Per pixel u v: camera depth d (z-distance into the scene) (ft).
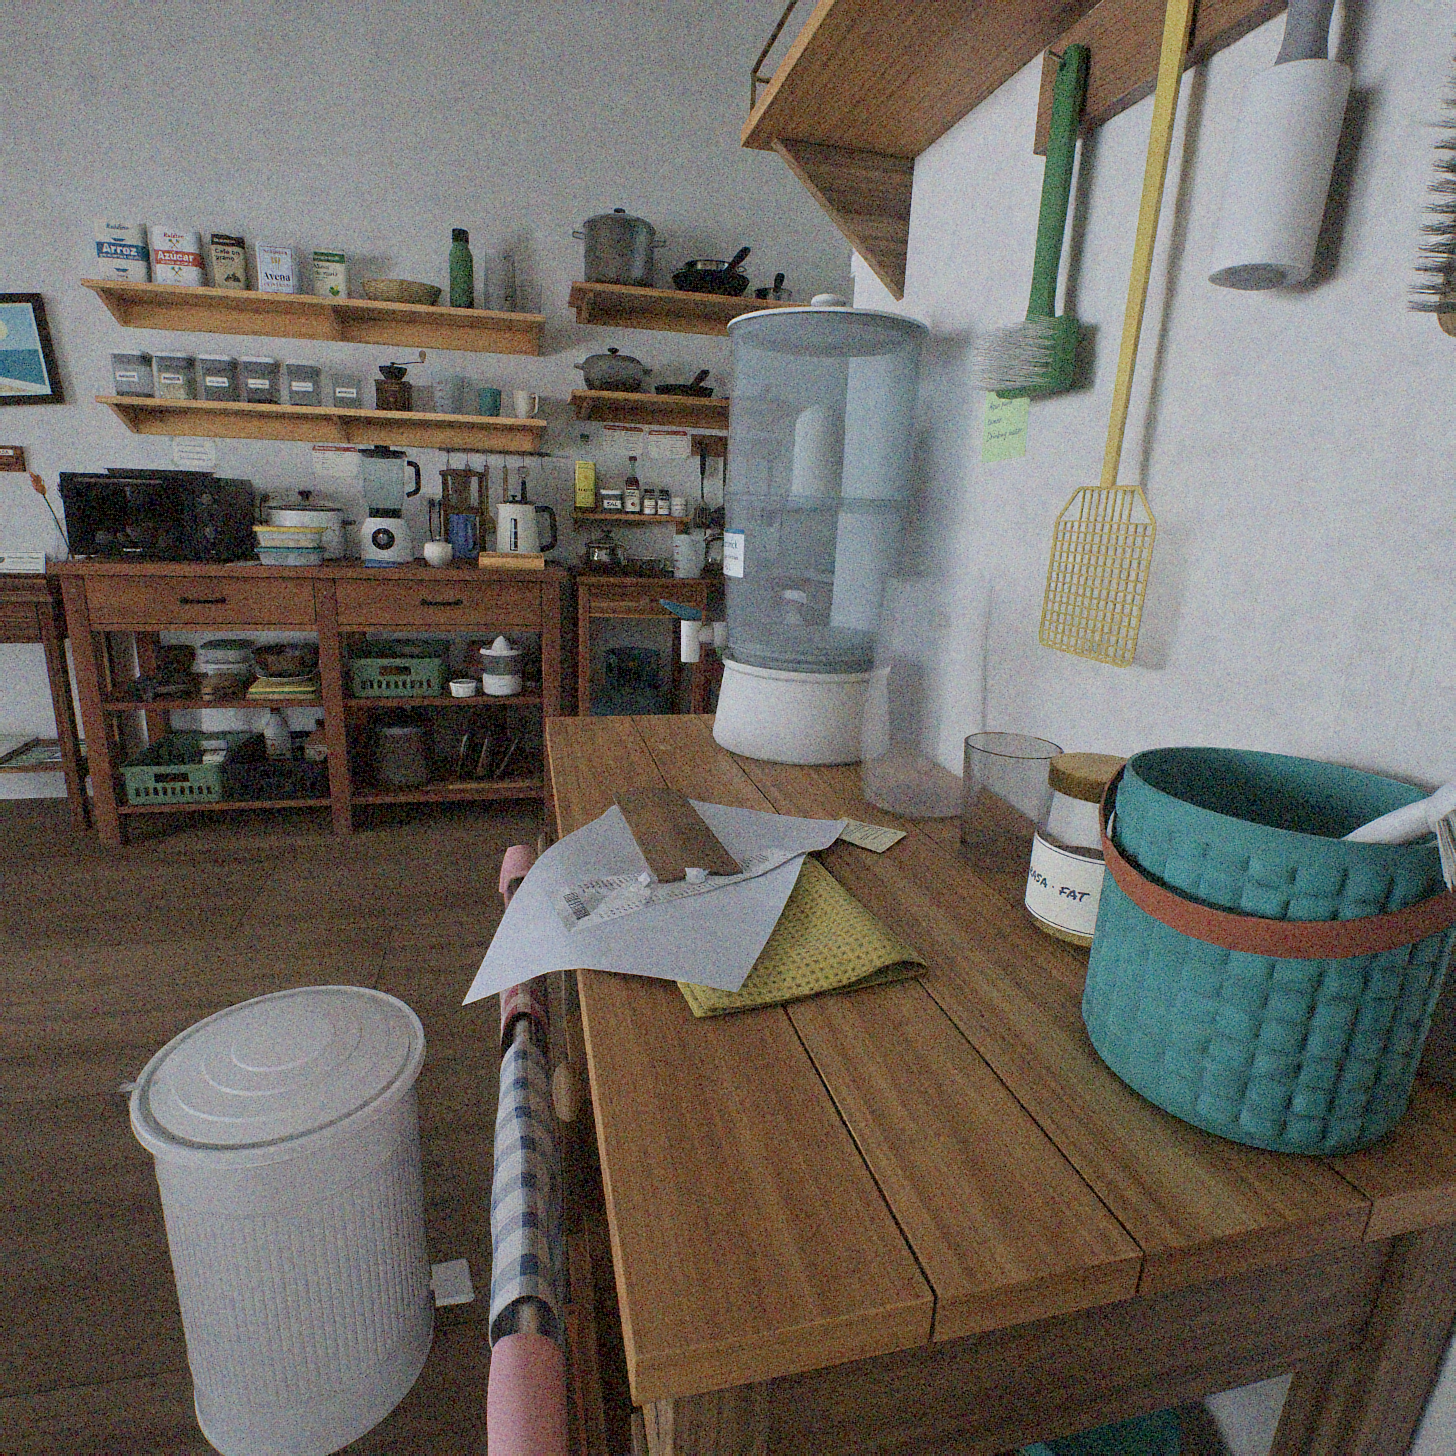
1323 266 1.550
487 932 7.284
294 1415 3.141
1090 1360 1.182
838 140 3.003
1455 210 1.212
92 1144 4.721
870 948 1.626
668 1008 1.491
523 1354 1.349
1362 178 1.470
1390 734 1.451
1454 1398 1.350
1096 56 2.056
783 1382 1.049
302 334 9.295
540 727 10.958
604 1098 1.257
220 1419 3.168
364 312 9.085
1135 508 2.053
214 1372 3.107
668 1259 0.990
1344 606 1.530
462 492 9.394
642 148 9.696
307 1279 3.028
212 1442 3.227
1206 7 1.721
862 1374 1.078
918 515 3.176
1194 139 1.839
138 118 8.522
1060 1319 1.143
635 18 9.347
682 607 2.997
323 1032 3.295
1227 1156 1.184
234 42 8.552
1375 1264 1.292
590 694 11.167
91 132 8.458
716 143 9.865
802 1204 1.077
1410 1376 1.337
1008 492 2.588
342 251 9.010
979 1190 1.110
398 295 8.931
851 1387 1.080
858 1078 1.325
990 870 2.132
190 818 9.488
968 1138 1.204
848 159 3.076
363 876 8.244
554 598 9.103
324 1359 3.136
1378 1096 1.146
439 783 9.740
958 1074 1.344
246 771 8.855
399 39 8.882
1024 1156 1.173
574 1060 3.298
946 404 2.949
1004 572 2.620
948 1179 1.127
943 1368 1.112
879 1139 1.196
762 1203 1.077
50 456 9.079
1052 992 1.589
